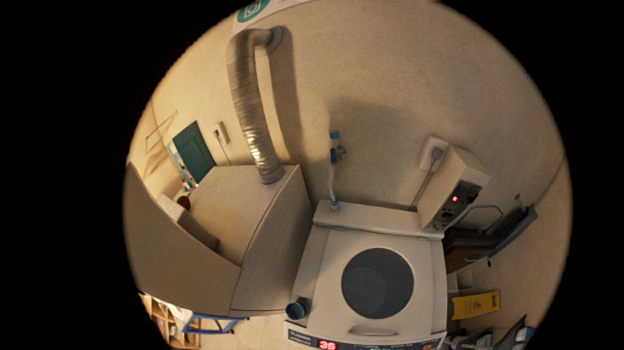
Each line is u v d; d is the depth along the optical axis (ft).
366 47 0.555
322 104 1.052
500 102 0.432
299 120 1.205
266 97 0.969
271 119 1.193
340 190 1.975
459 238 1.556
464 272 3.231
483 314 1.733
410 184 1.654
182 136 0.815
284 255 1.414
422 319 0.957
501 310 1.146
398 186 1.723
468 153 0.983
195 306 0.259
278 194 1.204
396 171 1.546
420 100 0.851
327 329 0.946
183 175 1.317
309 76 0.819
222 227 0.939
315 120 1.197
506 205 1.381
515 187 1.044
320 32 0.434
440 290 1.179
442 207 1.207
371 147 1.364
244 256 0.805
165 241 0.184
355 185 1.849
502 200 1.347
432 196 1.382
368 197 1.993
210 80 0.544
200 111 0.881
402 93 0.848
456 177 0.934
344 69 0.755
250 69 0.461
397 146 1.290
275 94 0.953
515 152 0.703
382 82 0.808
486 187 1.312
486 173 0.777
